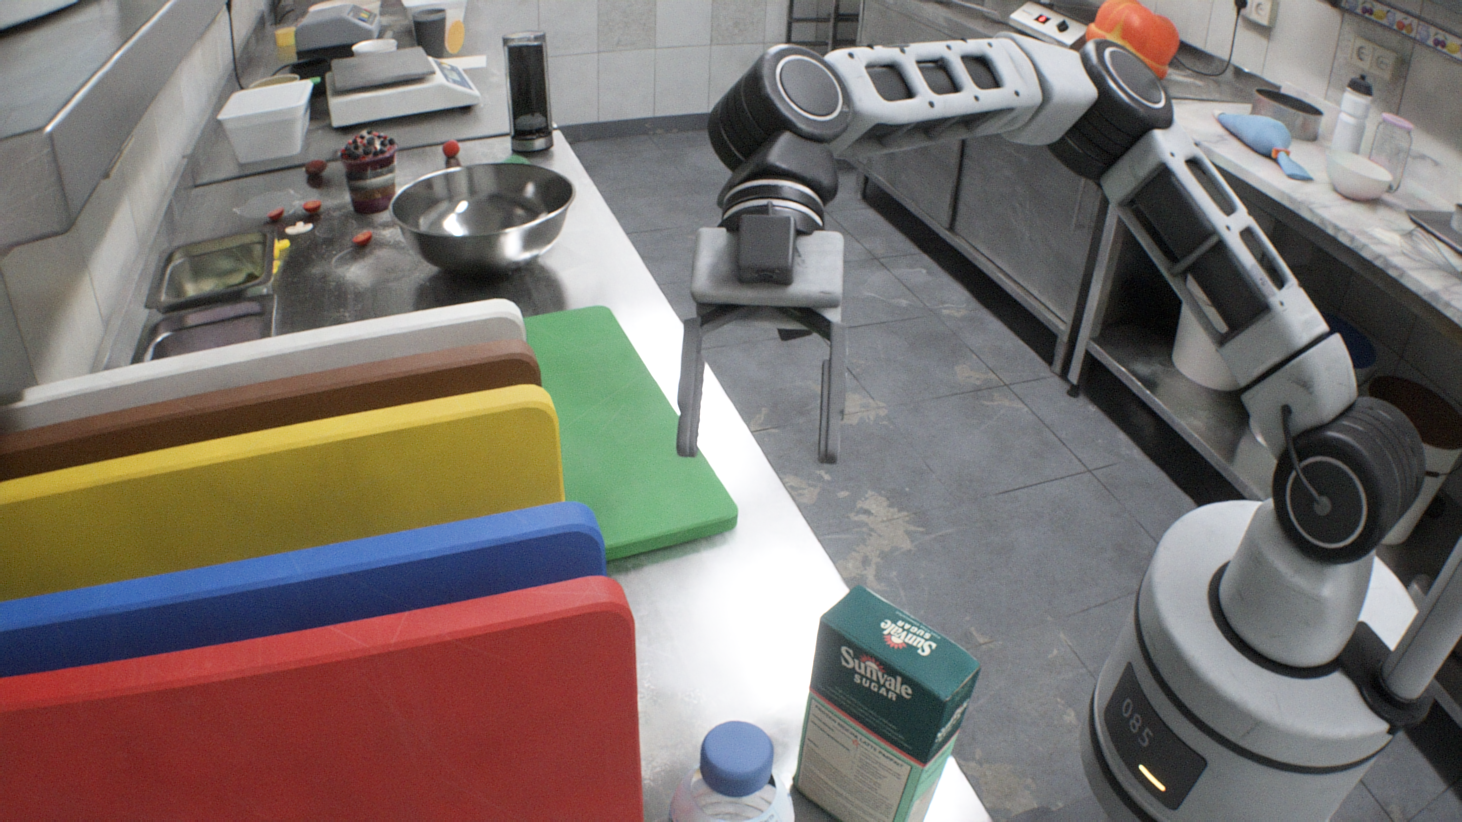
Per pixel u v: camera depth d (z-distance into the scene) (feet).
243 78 6.885
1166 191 2.544
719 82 13.878
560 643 1.161
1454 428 5.682
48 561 1.304
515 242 3.754
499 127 5.623
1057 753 5.528
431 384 1.566
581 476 2.885
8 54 0.890
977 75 2.321
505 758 1.258
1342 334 6.696
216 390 1.573
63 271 2.890
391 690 1.112
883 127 2.178
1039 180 8.664
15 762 0.964
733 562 2.703
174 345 3.115
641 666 2.385
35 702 0.931
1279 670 2.564
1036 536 7.161
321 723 1.105
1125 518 7.355
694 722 2.250
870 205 12.138
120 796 1.060
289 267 4.082
